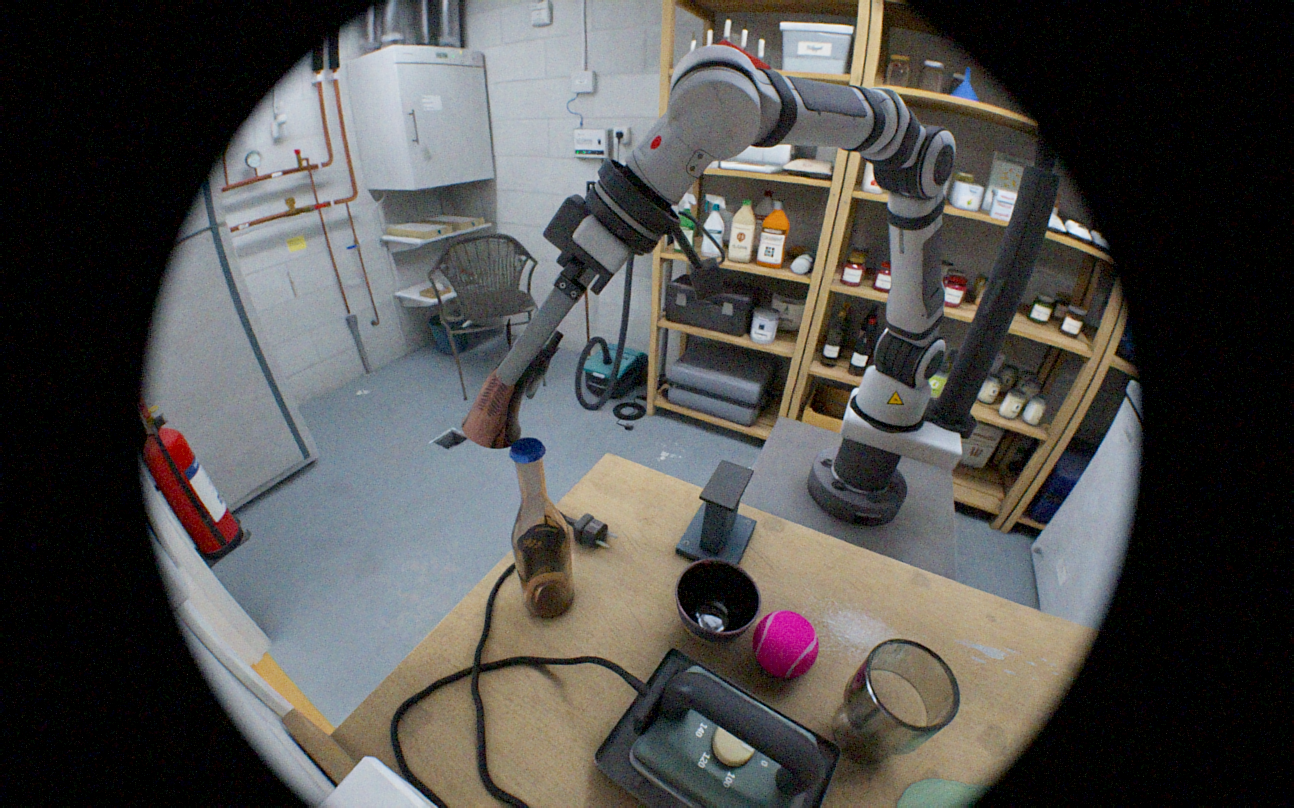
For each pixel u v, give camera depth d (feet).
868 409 2.182
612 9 5.886
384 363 9.246
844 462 2.427
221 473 5.179
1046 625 1.538
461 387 8.528
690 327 6.649
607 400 7.830
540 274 9.267
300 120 6.100
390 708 1.299
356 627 4.404
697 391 7.186
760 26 5.196
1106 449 4.098
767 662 1.360
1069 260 4.786
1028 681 1.355
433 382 8.668
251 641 3.861
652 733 1.098
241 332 4.969
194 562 3.207
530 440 1.253
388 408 7.870
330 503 5.872
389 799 0.574
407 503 5.948
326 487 6.128
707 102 0.824
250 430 5.416
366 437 7.140
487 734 1.263
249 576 4.778
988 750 1.177
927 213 1.414
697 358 7.471
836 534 2.355
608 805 1.121
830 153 5.368
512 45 6.884
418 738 1.234
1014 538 5.592
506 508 5.940
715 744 1.046
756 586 1.487
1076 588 3.904
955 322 5.958
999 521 5.634
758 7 4.840
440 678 1.397
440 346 9.548
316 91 6.099
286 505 5.787
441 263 6.751
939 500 2.577
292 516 5.628
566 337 9.830
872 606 1.660
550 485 6.332
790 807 0.956
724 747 1.037
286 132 5.897
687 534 1.902
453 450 6.928
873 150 1.166
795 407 6.372
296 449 6.103
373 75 6.173
